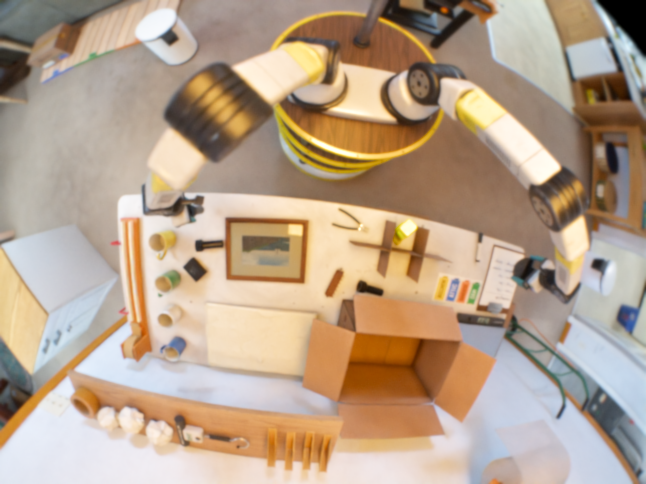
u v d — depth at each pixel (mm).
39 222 1583
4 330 1134
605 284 1048
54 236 1359
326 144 668
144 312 1061
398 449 826
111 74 1123
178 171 303
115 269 1764
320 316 1060
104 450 651
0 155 1235
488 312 1031
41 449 542
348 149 671
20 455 473
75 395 641
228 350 1104
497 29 787
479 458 746
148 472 631
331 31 499
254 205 894
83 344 2072
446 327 804
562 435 751
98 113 1257
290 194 1550
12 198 1457
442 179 1452
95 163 1425
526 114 1127
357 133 649
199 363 1202
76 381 678
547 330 1880
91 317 1876
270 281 987
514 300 1771
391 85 504
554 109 1022
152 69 1153
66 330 1490
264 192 1547
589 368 1421
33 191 1460
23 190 1442
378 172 1469
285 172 1494
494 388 1165
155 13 672
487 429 887
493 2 334
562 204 262
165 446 740
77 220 1598
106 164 1436
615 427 1646
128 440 720
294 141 854
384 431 788
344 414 845
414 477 706
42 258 1190
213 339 1085
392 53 520
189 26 1010
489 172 1389
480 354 725
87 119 1265
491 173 1390
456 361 805
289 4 950
